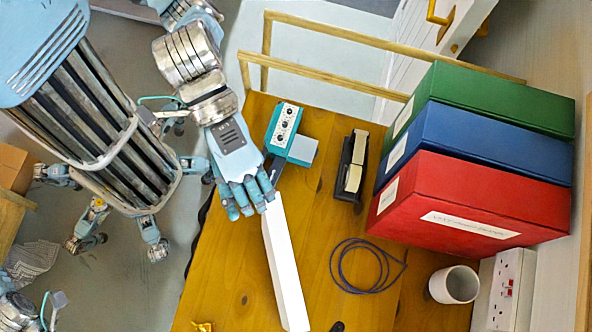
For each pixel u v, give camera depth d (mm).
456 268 927
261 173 563
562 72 851
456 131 716
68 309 1745
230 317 928
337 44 2197
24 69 745
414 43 1532
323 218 1005
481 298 944
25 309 702
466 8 941
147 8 2094
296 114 1036
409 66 1516
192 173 1722
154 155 1440
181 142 1995
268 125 1070
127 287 1787
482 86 745
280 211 703
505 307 766
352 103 2099
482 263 987
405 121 873
